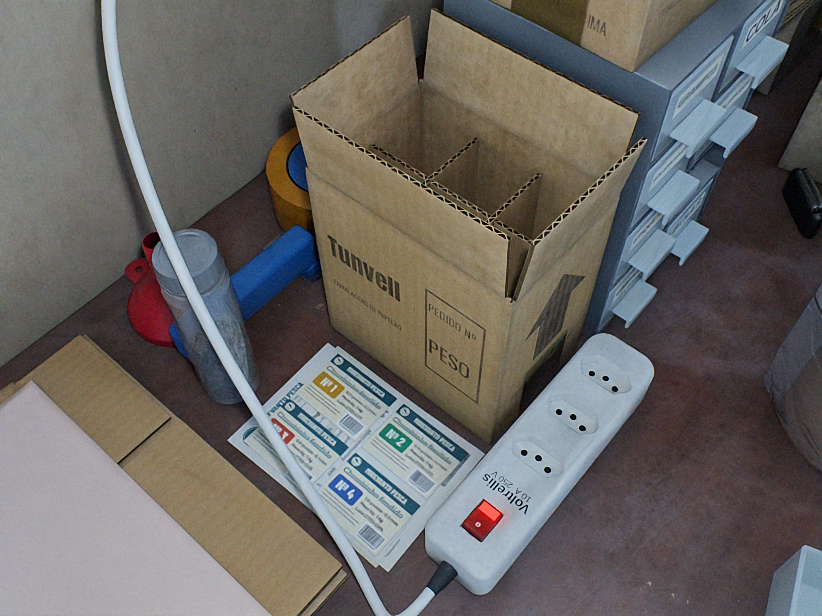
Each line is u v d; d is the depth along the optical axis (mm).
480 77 497
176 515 516
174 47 593
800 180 676
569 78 457
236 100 673
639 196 491
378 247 491
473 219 396
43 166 561
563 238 425
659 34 427
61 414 559
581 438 533
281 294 649
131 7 547
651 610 504
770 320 629
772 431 574
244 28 636
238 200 709
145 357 616
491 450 529
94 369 580
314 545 504
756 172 721
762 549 525
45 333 649
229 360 475
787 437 571
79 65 540
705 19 458
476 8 480
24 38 500
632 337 621
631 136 449
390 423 580
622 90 445
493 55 481
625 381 567
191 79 623
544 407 546
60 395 568
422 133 570
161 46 584
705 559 522
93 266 650
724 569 518
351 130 505
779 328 624
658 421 579
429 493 549
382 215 462
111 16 425
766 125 756
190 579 492
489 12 475
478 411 544
